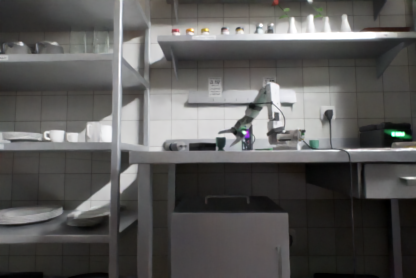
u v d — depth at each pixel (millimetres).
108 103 1429
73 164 1408
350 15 1449
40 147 958
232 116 1416
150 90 1431
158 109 1423
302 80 1427
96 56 979
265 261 880
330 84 1423
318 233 1368
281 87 1424
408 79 1420
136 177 1399
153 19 1459
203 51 1306
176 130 1414
